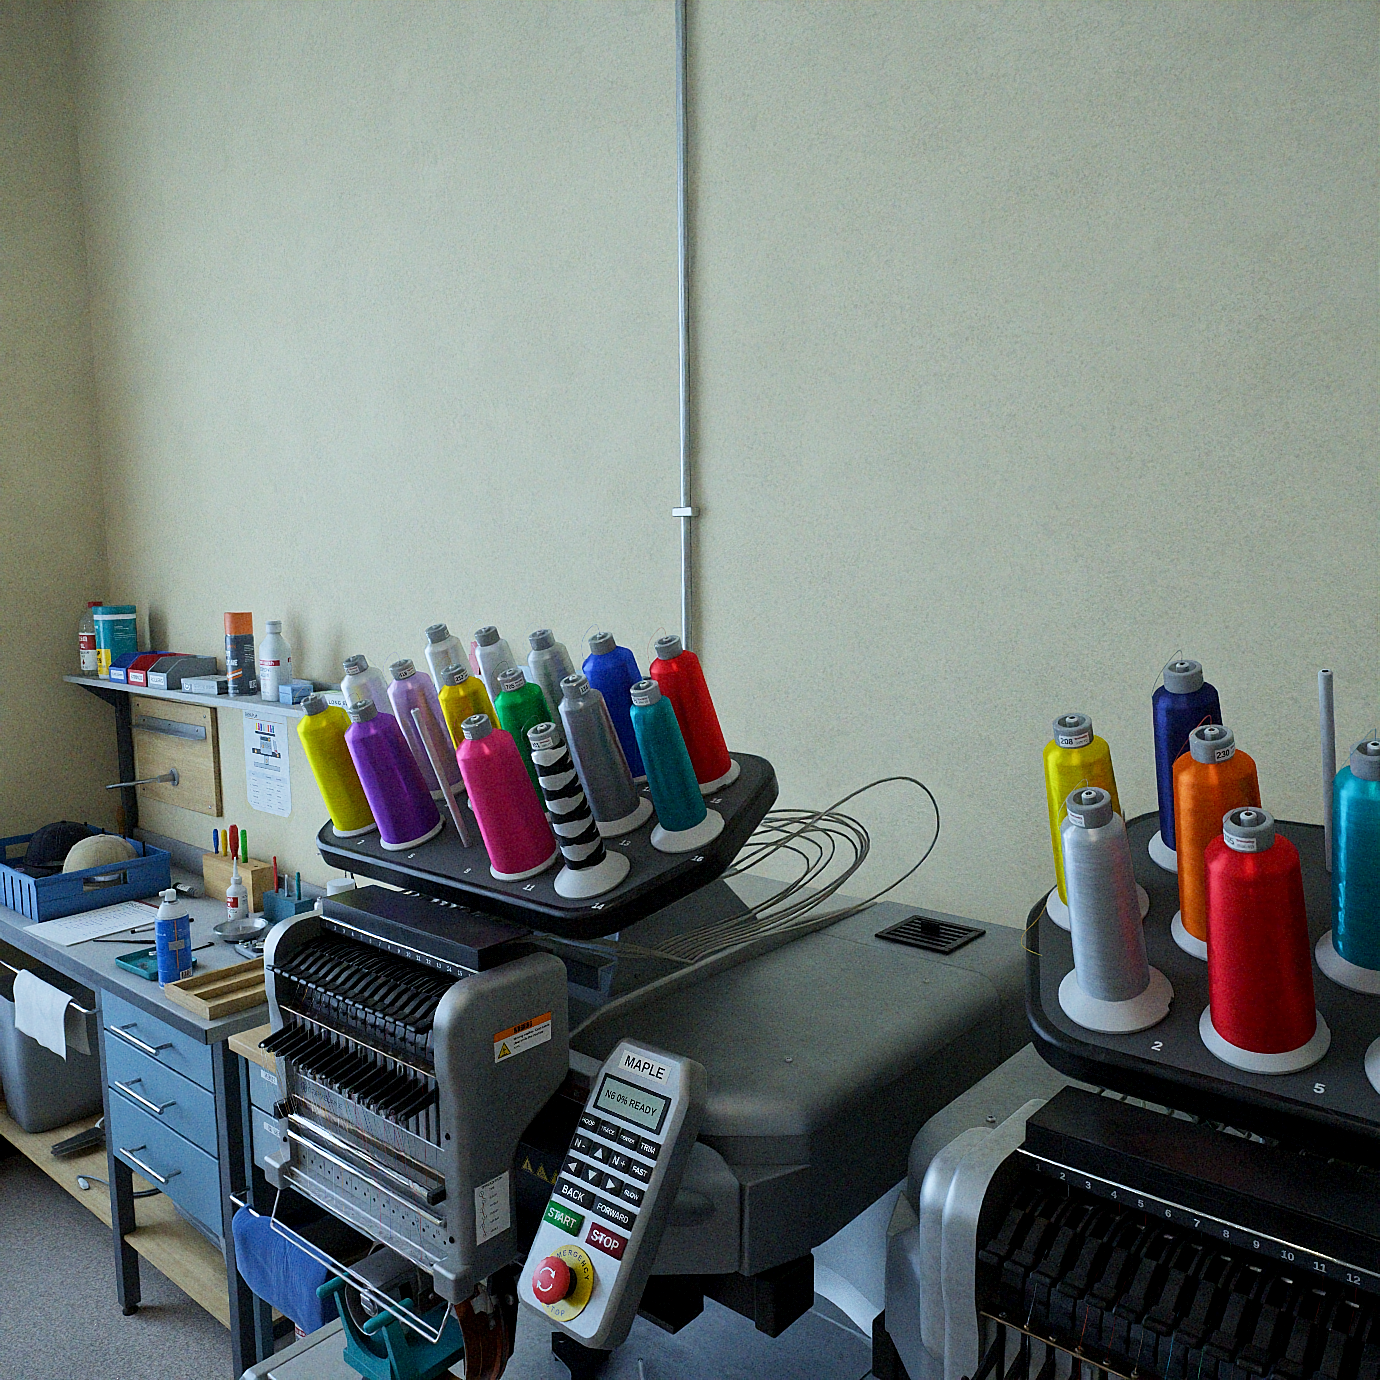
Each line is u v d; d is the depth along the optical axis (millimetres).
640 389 2008
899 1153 1074
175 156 2966
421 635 2488
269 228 2716
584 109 2029
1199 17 1373
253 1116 2124
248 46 2697
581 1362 1277
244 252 2797
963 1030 1157
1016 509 1583
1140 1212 625
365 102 2431
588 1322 826
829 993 1178
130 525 3342
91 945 2653
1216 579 1423
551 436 2165
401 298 2417
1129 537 1487
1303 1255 561
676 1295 1005
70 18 3271
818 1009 1137
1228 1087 642
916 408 1666
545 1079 974
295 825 2908
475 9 2184
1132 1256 592
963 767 1674
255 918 2746
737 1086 980
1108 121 1452
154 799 3377
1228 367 1390
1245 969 626
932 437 1654
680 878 983
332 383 2611
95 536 3431
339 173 2515
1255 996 630
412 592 2494
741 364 1861
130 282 3194
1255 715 1409
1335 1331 531
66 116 3288
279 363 2745
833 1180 988
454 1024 898
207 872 3018
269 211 2709
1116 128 1447
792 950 1306
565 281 2101
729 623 1931
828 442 1769
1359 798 636
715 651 1957
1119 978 694
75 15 3250
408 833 1141
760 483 1860
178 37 2898
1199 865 712
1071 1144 635
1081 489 1521
